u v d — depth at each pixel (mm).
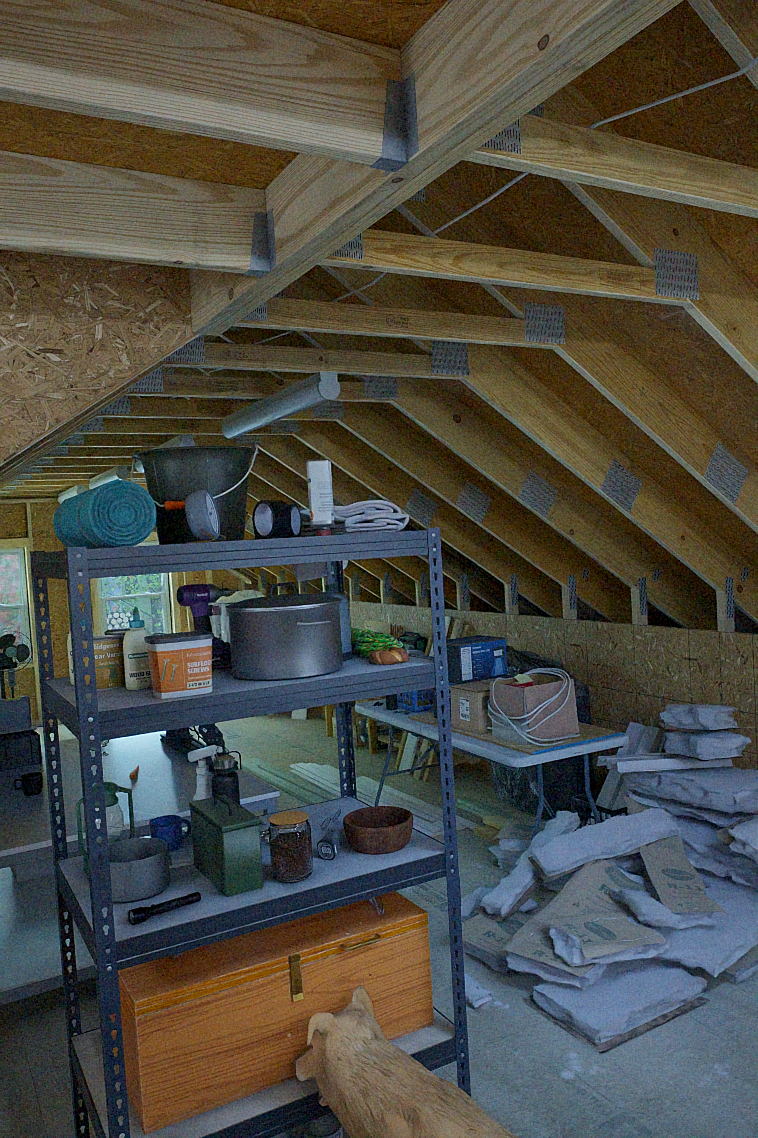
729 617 4515
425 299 3589
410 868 2181
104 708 1843
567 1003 3144
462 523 5895
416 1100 1848
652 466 4130
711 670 4568
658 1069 2852
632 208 2500
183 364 3095
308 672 2089
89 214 1763
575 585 5593
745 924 3423
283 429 5248
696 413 3510
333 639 2147
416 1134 1799
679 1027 3082
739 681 4417
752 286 2757
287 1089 2078
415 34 1376
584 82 2368
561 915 3580
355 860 2215
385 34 1371
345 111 1367
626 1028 3076
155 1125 1953
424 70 1361
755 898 3762
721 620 4502
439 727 2217
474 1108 1845
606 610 5727
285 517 2067
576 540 4798
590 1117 2639
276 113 1310
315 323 2679
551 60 1136
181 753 4479
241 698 1959
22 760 4409
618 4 1021
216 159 1783
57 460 6344
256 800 3663
